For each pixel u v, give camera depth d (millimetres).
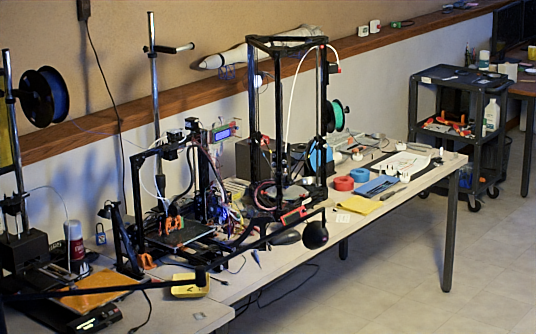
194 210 3350
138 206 3066
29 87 2795
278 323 4212
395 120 5500
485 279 4586
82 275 2994
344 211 3605
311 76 4681
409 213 5455
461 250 4932
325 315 4276
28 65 3393
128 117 3647
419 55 5581
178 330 2723
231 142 4265
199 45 4159
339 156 4109
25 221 2986
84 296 2835
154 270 3123
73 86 3601
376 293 4478
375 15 5344
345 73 4936
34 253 2920
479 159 5276
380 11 5381
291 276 4680
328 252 4952
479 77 5421
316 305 4374
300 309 4339
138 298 2924
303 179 3898
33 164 3333
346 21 5105
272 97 4449
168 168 3950
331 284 4584
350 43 4951
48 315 2794
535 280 4553
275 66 3251
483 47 6338
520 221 5295
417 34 5488
